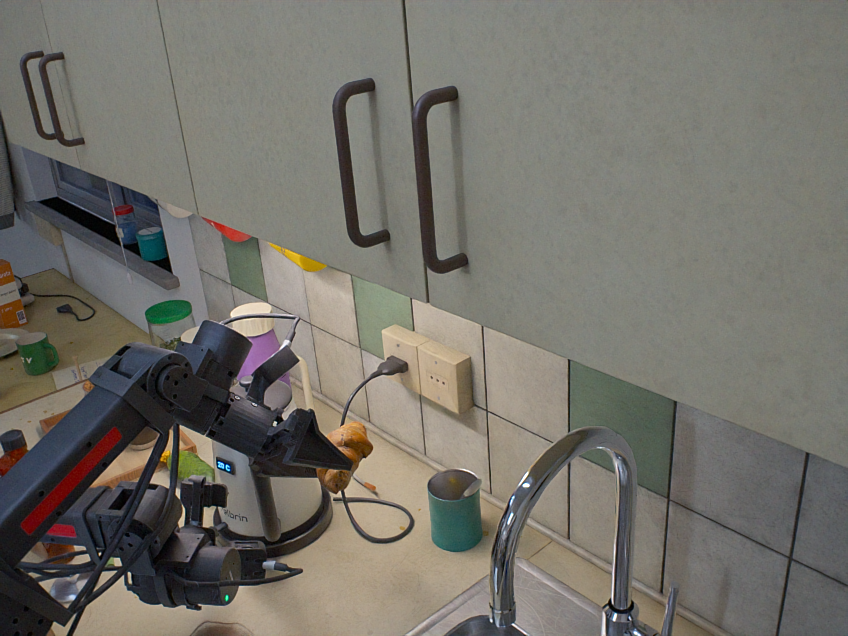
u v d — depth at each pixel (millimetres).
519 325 565
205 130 834
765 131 382
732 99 389
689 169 421
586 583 1054
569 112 468
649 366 487
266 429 876
